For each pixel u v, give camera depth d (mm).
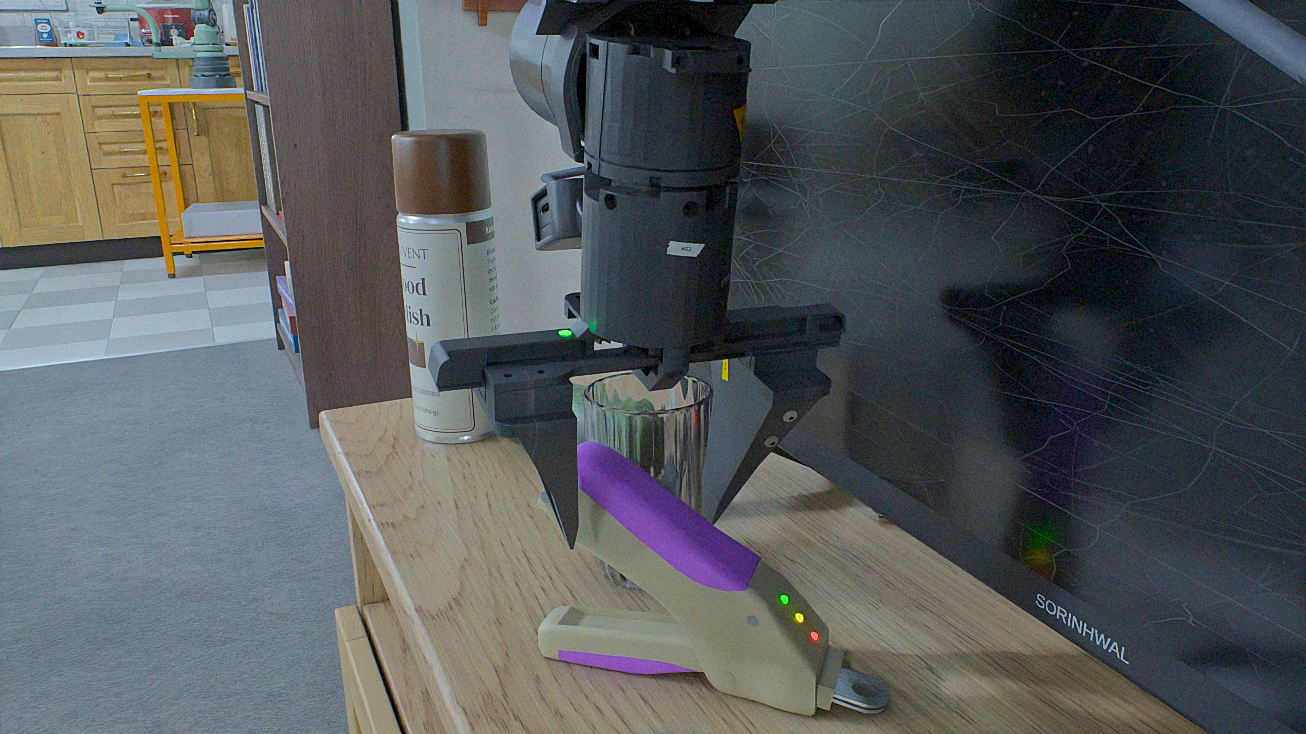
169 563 1751
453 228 675
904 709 419
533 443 361
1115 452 337
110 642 1513
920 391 431
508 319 2337
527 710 422
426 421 720
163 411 2524
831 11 456
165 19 4515
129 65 4280
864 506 608
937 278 411
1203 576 312
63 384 2754
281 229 2476
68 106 4227
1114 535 342
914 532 450
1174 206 304
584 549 561
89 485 2084
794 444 541
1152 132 308
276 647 1492
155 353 3038
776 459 682
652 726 411
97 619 1577
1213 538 306
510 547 564
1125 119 316
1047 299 357
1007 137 364
